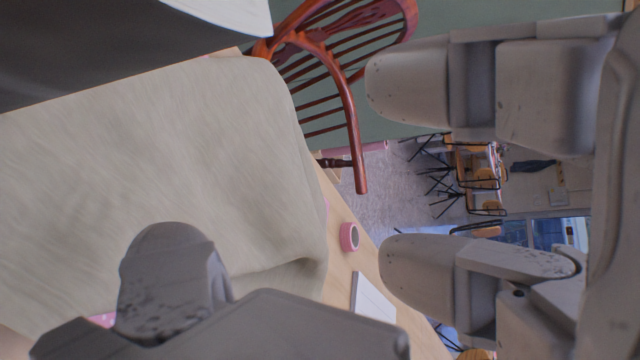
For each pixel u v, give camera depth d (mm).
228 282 81
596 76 80
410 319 938
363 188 1492
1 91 164
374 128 2114
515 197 8808
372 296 725
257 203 406
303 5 961
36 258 244
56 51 133
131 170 306
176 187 331
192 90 362
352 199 3367
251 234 406
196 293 61
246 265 386
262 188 408
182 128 357
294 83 1949
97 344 53
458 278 129
